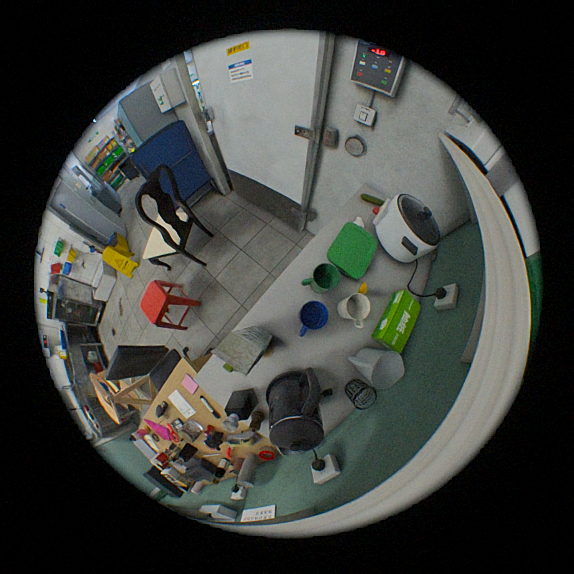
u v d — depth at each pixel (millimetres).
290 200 1126
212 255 1436
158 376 715
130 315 1251
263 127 587
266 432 371
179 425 405
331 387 420
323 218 1176
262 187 1200
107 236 1043
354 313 478
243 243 1467
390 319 412
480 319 89
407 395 259
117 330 1182
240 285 1366
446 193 332
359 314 441
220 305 1319
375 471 113
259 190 1273
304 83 235
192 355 1196
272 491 174
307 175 787
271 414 262
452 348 217
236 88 318
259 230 1503
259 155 845
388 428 217
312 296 493
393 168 460
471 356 126
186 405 459
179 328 1144
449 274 372
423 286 505
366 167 561
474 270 237
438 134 148
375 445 195
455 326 246
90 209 599
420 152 292
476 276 221
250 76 226
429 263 533
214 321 1283
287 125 513
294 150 661
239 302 1329
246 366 219
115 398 409
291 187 981
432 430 106
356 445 240
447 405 123
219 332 1261
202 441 403
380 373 427
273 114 470
